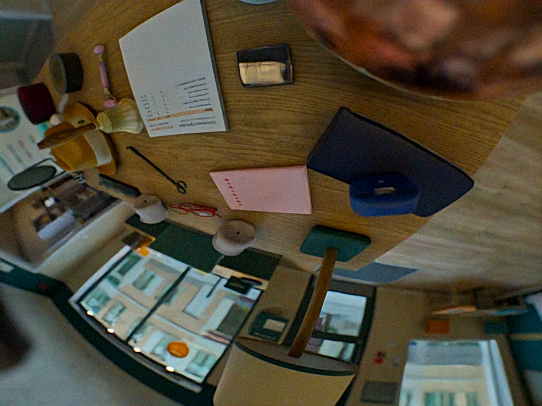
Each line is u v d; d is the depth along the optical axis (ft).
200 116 0.612
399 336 3.690
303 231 0.964
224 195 0.937
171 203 1.333
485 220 2.120
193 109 0.596
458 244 2.876
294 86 0.437
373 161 0.415
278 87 0.456
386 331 4.066
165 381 2.451
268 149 0.655
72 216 9.035
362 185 0.423
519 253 1.858
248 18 0.281
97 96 0.726
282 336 4.550
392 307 5.028
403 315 4.535
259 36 0.329
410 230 0.657
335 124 0.382
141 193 1.452
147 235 7.048
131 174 1.259
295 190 0.727
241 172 0.767
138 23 0.325
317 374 0.223
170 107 0.621
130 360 2.939
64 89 0.609
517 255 1.920
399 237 0.716
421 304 4.761
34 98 0.756
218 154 0.766
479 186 1.857
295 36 0.303
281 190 0.757
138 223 7.684
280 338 4.082
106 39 0.397
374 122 0.343
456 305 3.048
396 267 4.554
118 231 8.729
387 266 4.687
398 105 0.356
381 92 0.351
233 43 0.367
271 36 0.321
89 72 0.587
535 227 1.345
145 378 2.394
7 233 5.983
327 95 0.424
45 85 0.793
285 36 0.311
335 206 0.740
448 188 0.362
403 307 4.889
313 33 0.165
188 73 0.476
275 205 0.845
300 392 0.180
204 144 0.749
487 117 0.226
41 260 4.424
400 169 0.397
